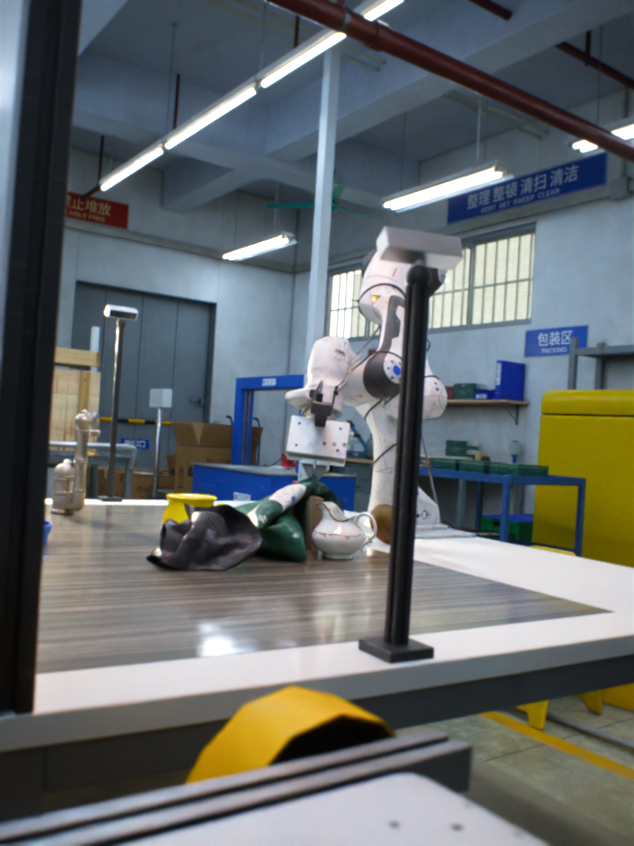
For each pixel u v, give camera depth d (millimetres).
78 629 855
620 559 3754
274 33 5273
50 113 606
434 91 5132
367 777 414
